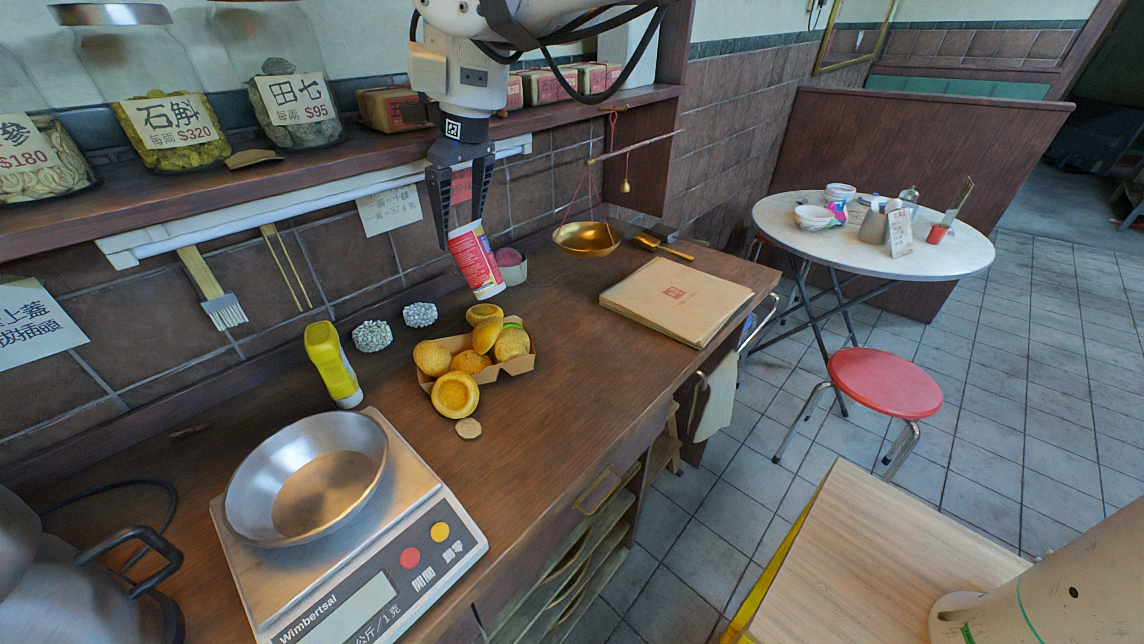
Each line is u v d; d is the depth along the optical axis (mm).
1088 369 1893
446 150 493
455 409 629
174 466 588
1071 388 1801
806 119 2154
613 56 898
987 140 1745
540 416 648
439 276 912
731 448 1590
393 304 853
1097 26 2397
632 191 1171
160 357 615
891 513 566
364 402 680
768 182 2380
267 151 489
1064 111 1575
